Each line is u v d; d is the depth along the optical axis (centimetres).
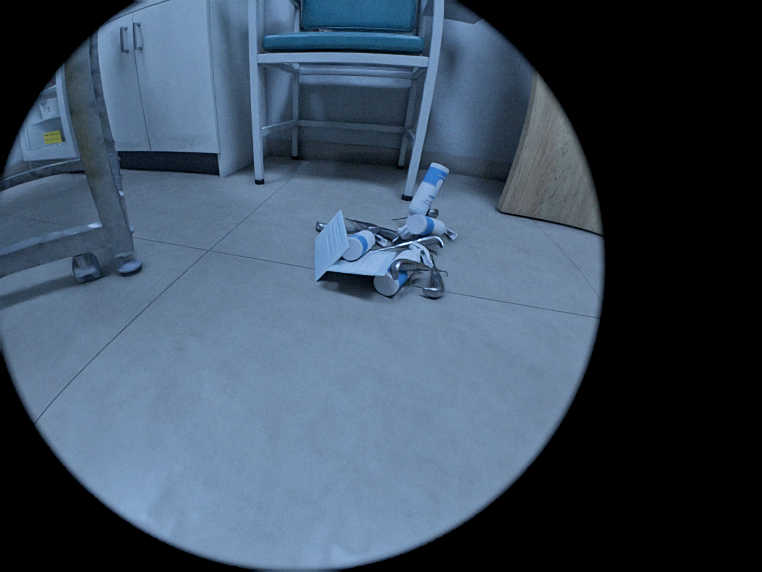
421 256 60.0
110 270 52.9
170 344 37.7
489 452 25.2
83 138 36.9
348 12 99.9
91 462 23.3
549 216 80.2
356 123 127.2
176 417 28.8
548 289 49.9
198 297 46.6
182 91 95.3
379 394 31.9
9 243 62.6
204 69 89.1
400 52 70.8
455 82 110.3
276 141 147.8
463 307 45.5
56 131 111.3
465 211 85.5
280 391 32.2
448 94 113.8
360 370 34.9
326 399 31.4
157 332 39.5
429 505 21.5
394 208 85.2
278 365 35.3
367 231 58.8
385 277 46.2
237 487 23.2
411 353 37.2
